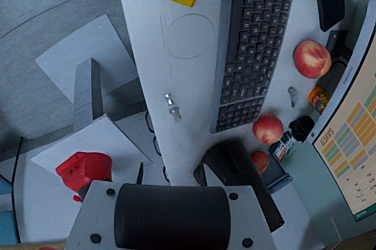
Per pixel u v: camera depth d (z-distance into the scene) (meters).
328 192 0.681
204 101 0.423
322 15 0.314
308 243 0.743
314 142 0.523
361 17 0.334
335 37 0.384
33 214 0.899
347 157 0.392
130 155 0.715
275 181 0.744
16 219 0.789
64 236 0.838
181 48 0.308
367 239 0.364
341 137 0.406
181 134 0.483
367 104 0.300
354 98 0.336
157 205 0.094
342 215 0.587
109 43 0.982
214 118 0.457
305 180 0.845
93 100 0.805
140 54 0.291
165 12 0.253
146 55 0.296
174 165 0.591
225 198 0.099
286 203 0.903
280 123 0.507
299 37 0.367
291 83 0.487
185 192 0.103
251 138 0.640
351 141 0.371
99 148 0.627
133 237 0.085
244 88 0.399
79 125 0.726
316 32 0.369
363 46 0.264
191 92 0.390
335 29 0.378
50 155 0.565
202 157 0.613
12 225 0.728
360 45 0.272
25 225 0.845
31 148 1.194
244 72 0.364
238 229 0.101
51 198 0.976
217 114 0.449
